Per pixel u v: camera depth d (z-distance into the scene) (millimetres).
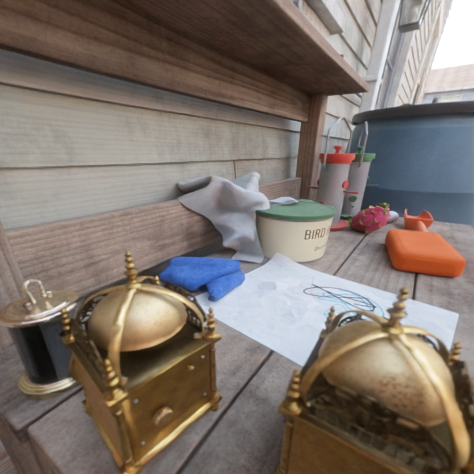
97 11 315
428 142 844
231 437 201
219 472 181
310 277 452
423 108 823
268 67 579
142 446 174
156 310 163
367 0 1226
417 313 355
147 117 480
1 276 270
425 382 117
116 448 179
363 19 1258
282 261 500
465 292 412
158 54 386
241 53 499
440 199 875
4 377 253
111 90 411
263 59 529
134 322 155
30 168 360
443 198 871
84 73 378
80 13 302
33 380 230
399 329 129
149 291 173
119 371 144
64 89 361
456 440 104
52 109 362
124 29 342
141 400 160
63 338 185
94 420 200
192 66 440
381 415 113
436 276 463
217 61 482
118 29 336
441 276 463
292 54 501
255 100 606
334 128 1330
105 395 143
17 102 333
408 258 461
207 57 461
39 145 355
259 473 181
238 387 242
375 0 1330
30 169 360
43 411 222
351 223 728
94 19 314
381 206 657
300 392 134
